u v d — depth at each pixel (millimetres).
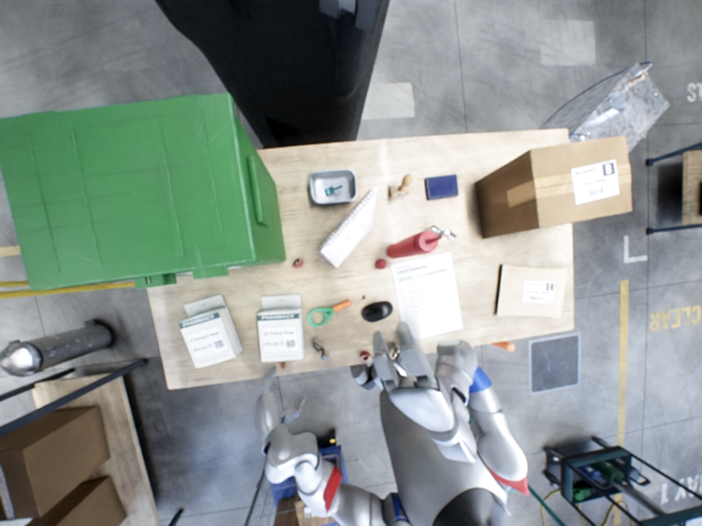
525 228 370
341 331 477
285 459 268
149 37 1156
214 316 412
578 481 1424
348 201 427
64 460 958
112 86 1164
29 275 223
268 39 425
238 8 381
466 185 470
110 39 1142
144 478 1186
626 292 1510
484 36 1286
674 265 1523
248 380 1364
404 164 457
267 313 422
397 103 1284
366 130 1286
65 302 1243
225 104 223
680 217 1493
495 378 1490
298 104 595
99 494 1097
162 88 1184
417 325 488
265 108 663
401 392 217
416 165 458
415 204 465
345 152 446
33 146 213
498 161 471
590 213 348
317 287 466
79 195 219
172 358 456
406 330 243
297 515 1039
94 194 221
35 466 862
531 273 478
